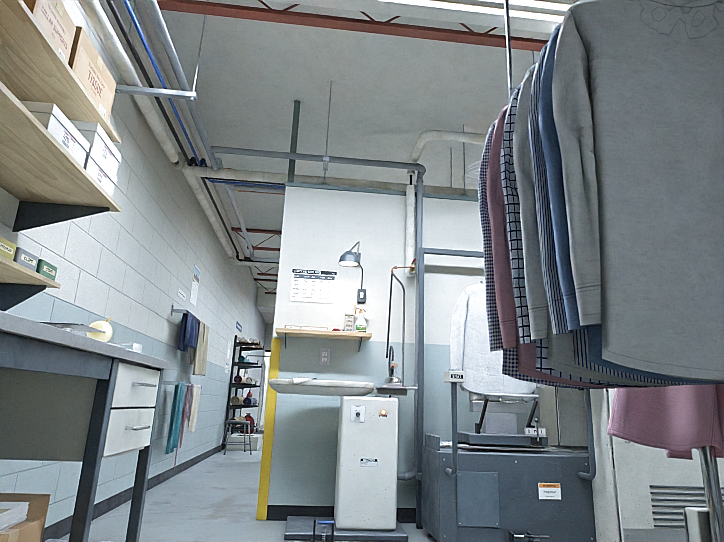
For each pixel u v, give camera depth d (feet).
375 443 9.927
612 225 2.612
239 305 27.653
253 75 12.498
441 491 8.892
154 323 13.065
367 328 11.916
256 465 19.562
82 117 6.769
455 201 13.057
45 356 3.682
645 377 2.800
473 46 11.191
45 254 7.619
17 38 5.305
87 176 6.036
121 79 9.977
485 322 10.367
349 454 9.819
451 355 10.198
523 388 10.105
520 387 10.102
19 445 4.756
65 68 5.763
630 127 2.795
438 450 9.264
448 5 8.706
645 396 4.554
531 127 3.180
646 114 2.840
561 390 11.648
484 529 8.801
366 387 10.235
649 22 3.025
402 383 11.375
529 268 3.170
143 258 11.917
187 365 16.863
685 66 2.934
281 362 11.491
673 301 2.523
